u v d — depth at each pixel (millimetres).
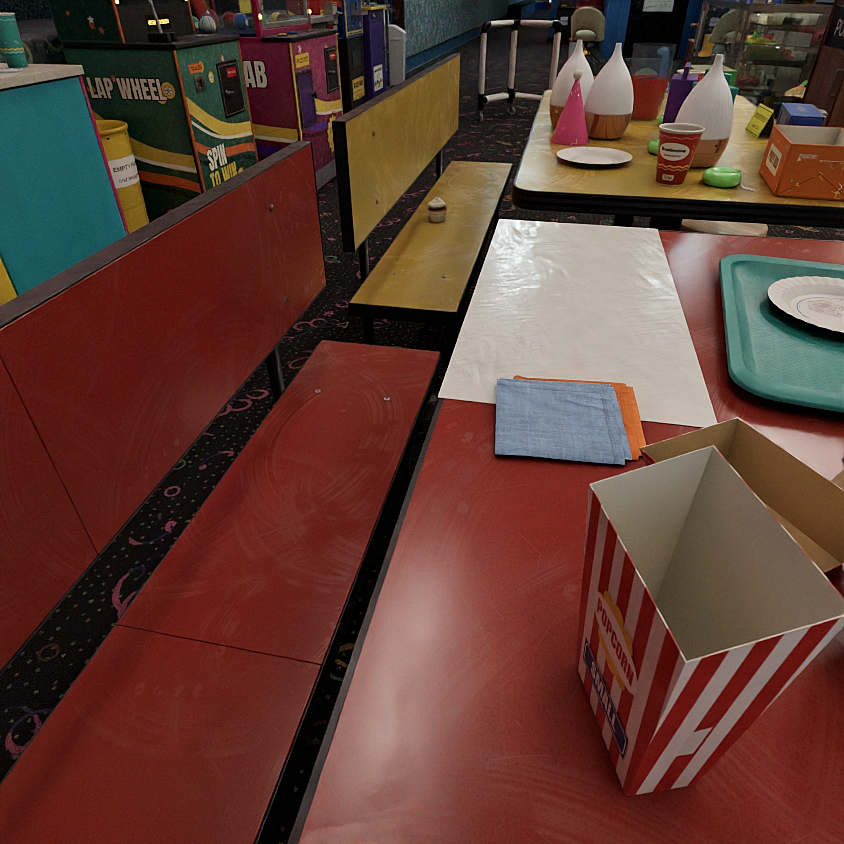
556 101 1710
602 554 299
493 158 4604
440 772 331
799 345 711
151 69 2680
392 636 400
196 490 1597
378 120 1468
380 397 1149
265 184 937
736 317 734
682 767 304
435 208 1959
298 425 1077
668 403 618
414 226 1954
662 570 345
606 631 310
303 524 880
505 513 492
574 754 338
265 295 982
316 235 1166
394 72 7770
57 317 565
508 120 5871
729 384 649
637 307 801
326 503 915
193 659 704
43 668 1183
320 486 946
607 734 337
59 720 646
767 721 353
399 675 377
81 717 649
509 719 354
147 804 580
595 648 335
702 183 1296
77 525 623
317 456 1006
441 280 1599
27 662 1194
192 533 866
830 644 394
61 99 2165
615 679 308
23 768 607
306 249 1126
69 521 611
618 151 1485
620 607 285
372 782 327
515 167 4378
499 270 905
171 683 680
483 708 360
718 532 297
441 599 423
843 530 449
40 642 1230
